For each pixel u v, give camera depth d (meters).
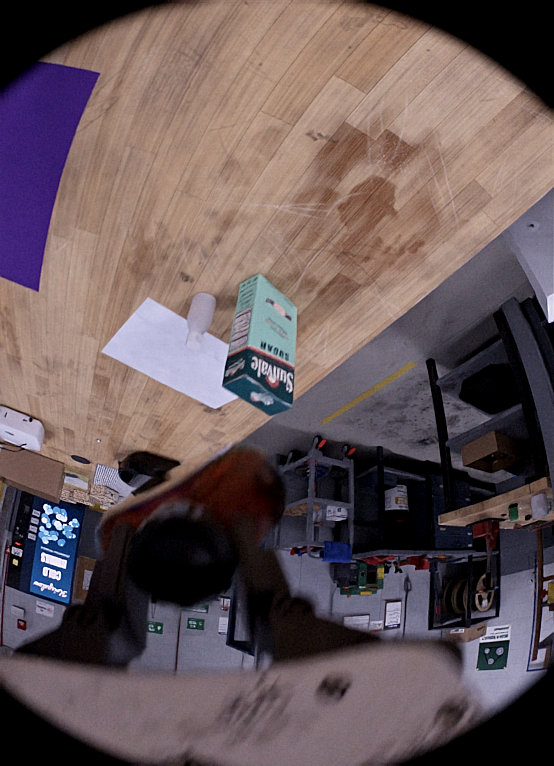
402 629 2.910
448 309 1.564
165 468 1.144
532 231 0.719
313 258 0.476
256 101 0.289
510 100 0.216
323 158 0.346
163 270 0.511
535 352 1.237
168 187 0.389
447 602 3.171
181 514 0.097
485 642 2.840
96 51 0.211
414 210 0.387
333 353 0.650
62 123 0.289
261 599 0.086
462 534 2.944
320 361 0.674
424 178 0.345
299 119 0.305
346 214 0.409
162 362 0.715
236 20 0.198
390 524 3.109
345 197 0.388
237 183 0.384
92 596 0.085
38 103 0.254
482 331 1.652
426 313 1.610
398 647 0.051
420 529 2.925
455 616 3.287
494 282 1.368
